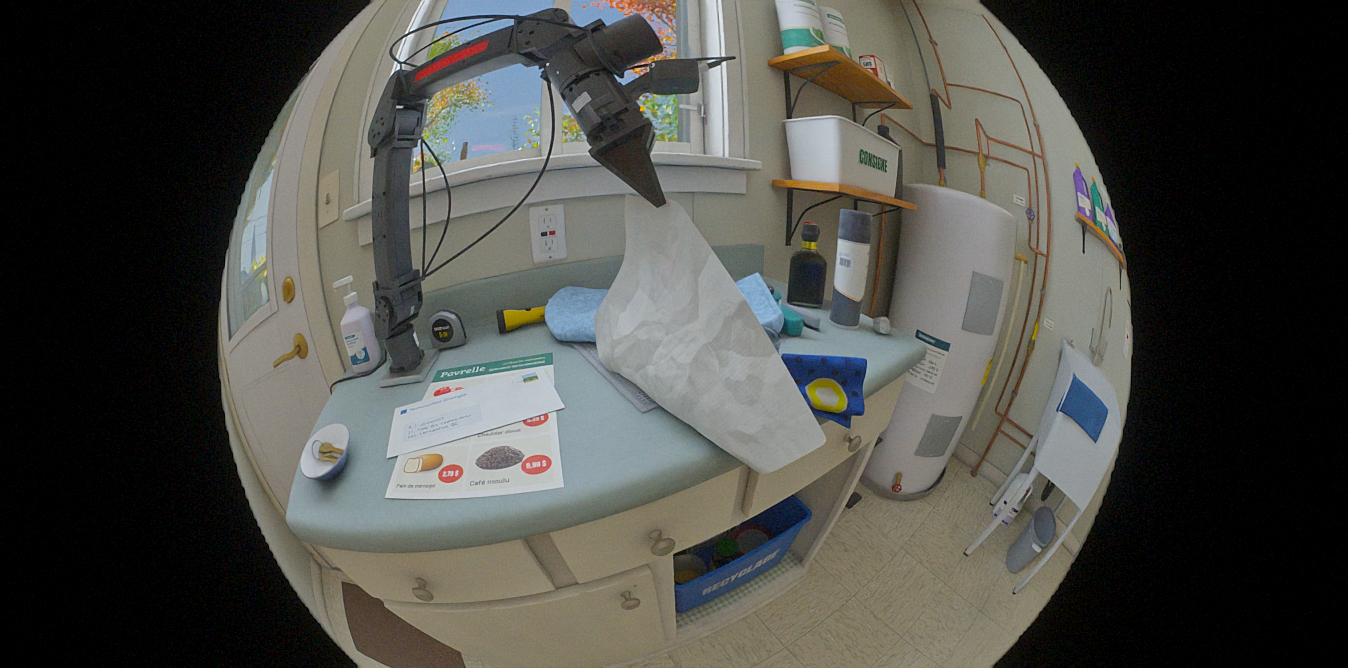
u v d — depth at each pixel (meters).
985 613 0.340
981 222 0.635
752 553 0.656
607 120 0.215
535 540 0.277
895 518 1.013
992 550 0.622
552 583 0.294
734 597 0.757
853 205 0.964
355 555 0.150
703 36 0.592
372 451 0.239
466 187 0.475
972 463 1.112
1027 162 0.533
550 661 0.411
